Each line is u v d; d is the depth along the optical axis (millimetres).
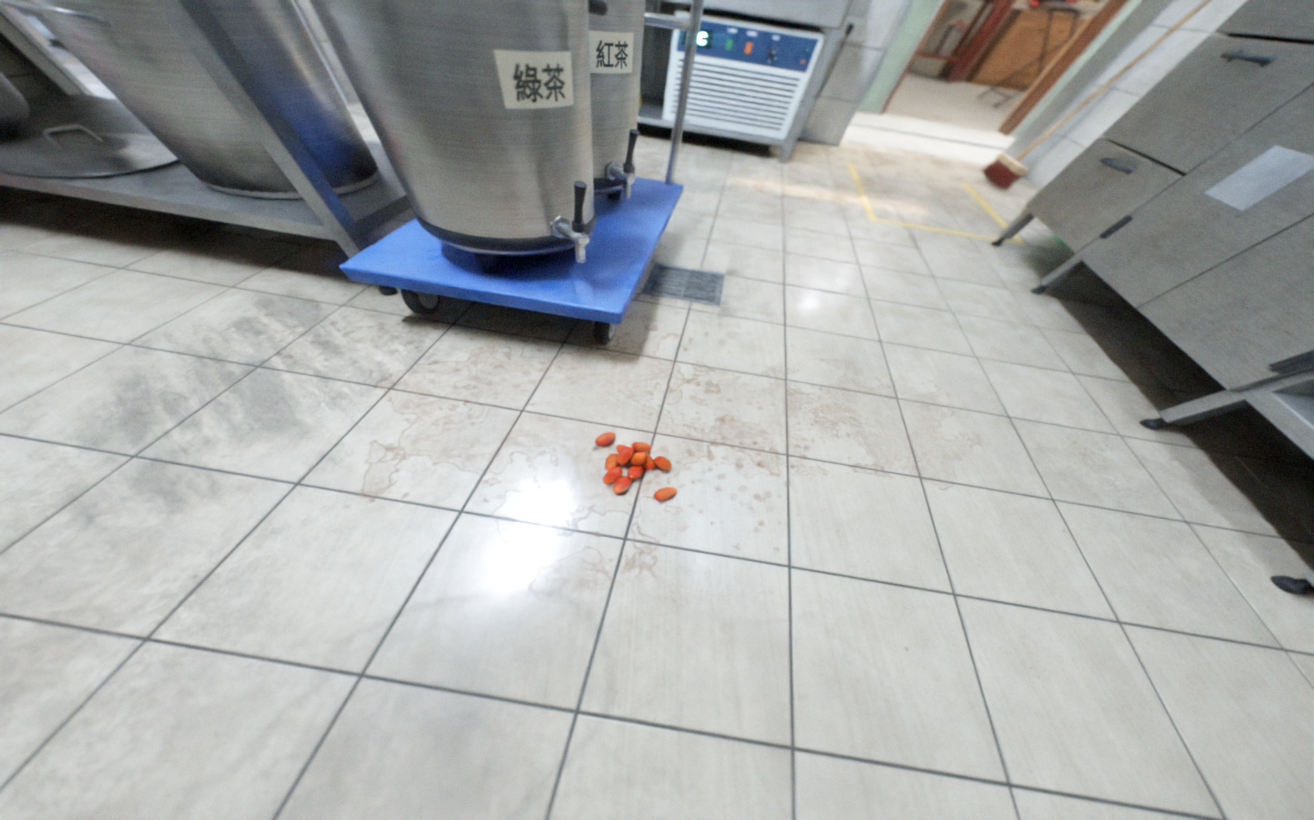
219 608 416
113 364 611
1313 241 620
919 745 404
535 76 389
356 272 604
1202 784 408
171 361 627
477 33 345
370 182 763
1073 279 1228
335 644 407
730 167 1593
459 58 357
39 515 457
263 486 509
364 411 604
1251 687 478
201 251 829
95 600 409
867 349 858
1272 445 791
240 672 384
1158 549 595
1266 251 668
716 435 649
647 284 931
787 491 594
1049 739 420
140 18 472
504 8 337
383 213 723
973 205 1612
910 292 1053
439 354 704
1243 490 698
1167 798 397
